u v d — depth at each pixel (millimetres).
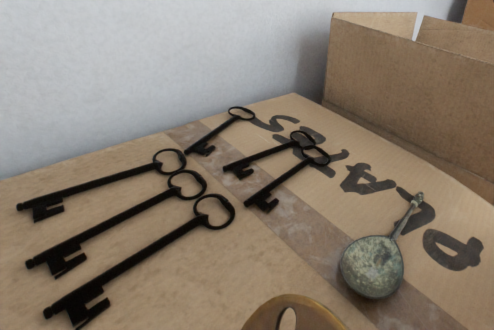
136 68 372
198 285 214
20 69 288
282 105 509
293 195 313
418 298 233
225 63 477
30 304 187
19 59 285
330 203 314
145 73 383
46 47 297
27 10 278
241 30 479
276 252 249
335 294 225
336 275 239
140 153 335
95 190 277
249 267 233
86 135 353
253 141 394
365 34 477
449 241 296
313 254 253
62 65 312
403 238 287
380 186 353
